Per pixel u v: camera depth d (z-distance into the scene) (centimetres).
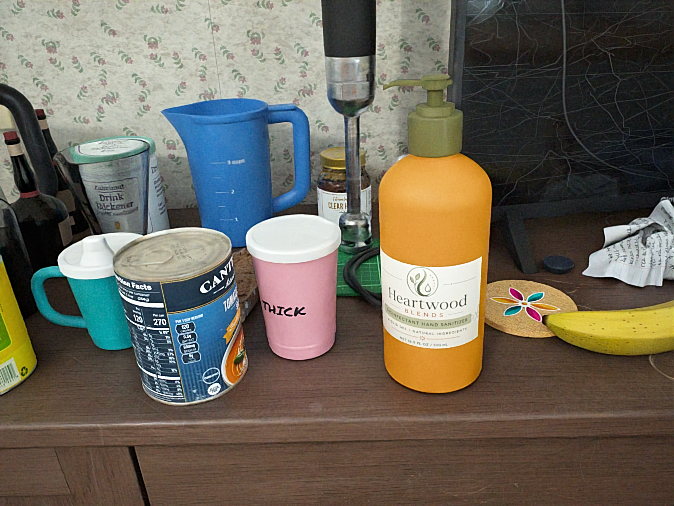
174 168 80.5
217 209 64.7
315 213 76.4
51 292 58.9
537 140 58.1
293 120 65.2
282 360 46.4
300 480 44.3
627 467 43.2
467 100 55.3
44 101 76.4
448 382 41.0
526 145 58.2
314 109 76.3
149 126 77.7
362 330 49.9
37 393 43.8
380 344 47.8
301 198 69.7
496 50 53.5
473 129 56.7
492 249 63.9
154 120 77.3
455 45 53.0
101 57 73.6
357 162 59.4
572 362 44.5
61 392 43.8
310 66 73.8
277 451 42.9
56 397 43.2
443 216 35.1
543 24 52.9
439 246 36.1
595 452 42.5
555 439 41.9
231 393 42.8
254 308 54.2
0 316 42.4
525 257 59.0
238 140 61.0
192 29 71.9
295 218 46.9
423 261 36.8
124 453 43.3
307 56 73.2
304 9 70.6
